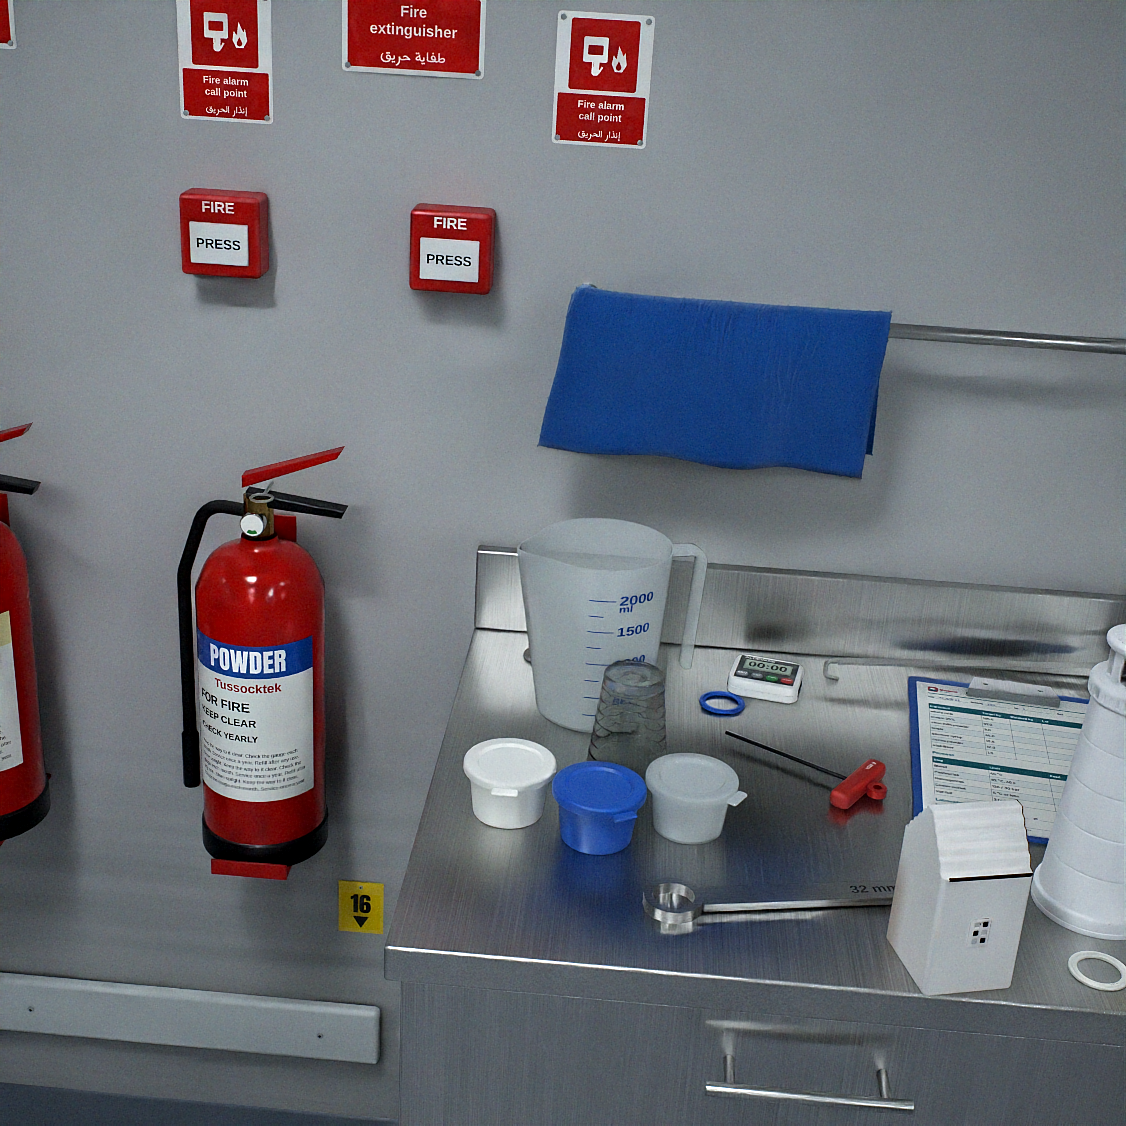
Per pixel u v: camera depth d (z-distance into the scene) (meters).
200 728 1.789
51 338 1.744
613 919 1.293
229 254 1.643
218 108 1.630
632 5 1.564
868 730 1.626
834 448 1.633
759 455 1.629
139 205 1.678
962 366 1.684
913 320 1.668
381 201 1.658
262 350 1.732
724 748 1.573
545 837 1.403
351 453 1.773
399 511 1.796
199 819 1.982
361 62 1.601
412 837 1.970
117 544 1.838
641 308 1.596
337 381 1.740
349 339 1.720
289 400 1.753
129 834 1.998
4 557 1.724
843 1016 1.237
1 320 1.740
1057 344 1.589
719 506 1.767
